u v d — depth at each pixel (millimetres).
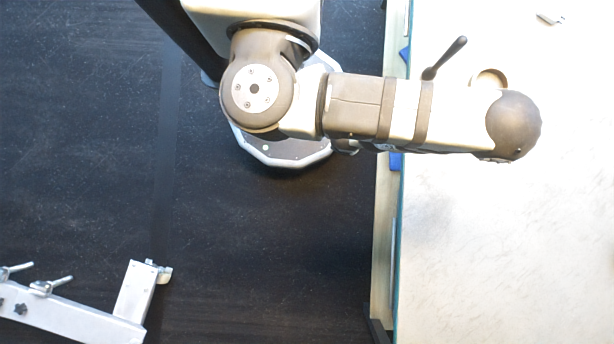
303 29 465
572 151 898
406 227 899
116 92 1814
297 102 459
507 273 892
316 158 1546
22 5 1837
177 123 1804
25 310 1563
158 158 1800
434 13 915
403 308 893
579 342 883
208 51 727
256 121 459
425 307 893
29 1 1837
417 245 897
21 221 1802
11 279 1794
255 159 1792
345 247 1770
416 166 903
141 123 1807
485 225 896
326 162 1785
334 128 457
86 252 1792
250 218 1783
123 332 1577
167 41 1818
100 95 1815
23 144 1814
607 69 903
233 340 1766
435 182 901
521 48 909
